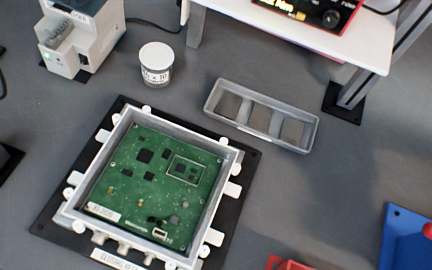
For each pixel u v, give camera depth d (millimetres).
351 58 592
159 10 926
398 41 657
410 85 936
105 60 825
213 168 694
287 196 733
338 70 922
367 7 653
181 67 849
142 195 648
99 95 779
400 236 705
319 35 606
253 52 907
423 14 598
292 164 770
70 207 601
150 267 618
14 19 841
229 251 663
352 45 607
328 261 682
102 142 701
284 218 710
